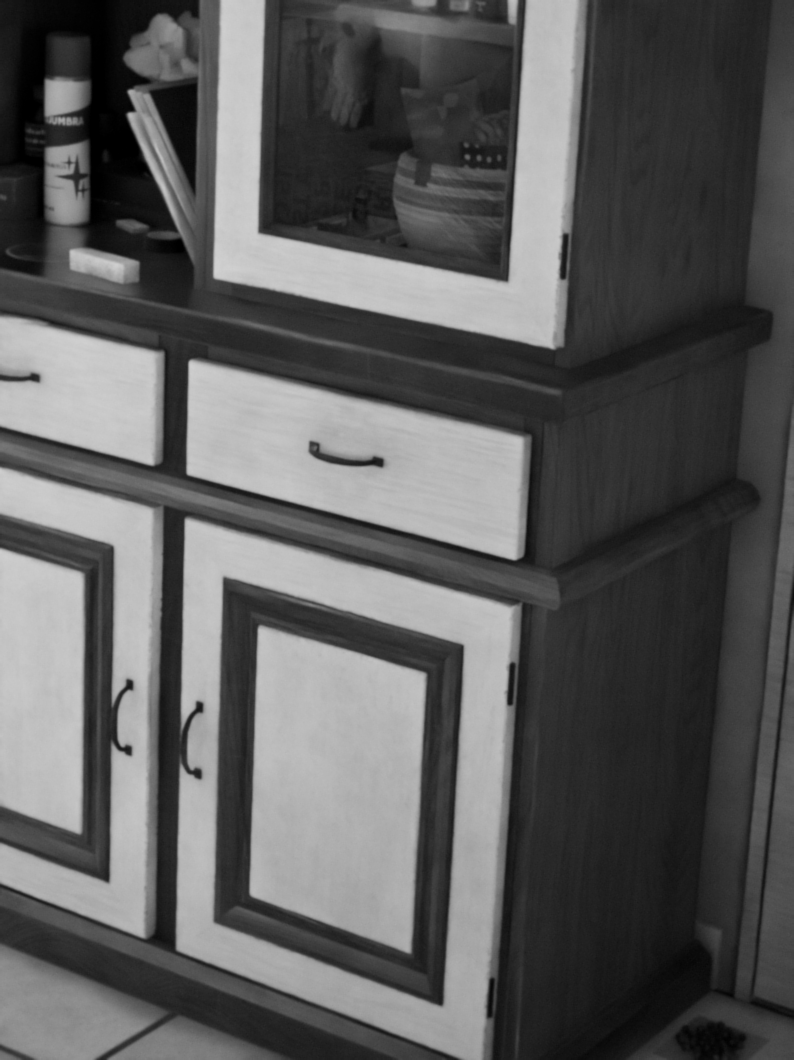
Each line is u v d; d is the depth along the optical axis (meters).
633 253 2.820
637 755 3.078
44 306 3.047
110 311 2.991
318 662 2.986
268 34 2.846
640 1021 3.183
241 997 3.163
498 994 2.978
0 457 3.173
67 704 3.228
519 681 2.855
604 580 2.836
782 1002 3.291
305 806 3.049
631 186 2.783
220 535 3.019
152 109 3.068
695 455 3.033
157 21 3.278
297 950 3.101
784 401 3.099
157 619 3.123
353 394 2.875
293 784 3.052
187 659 3.094
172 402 3.039
